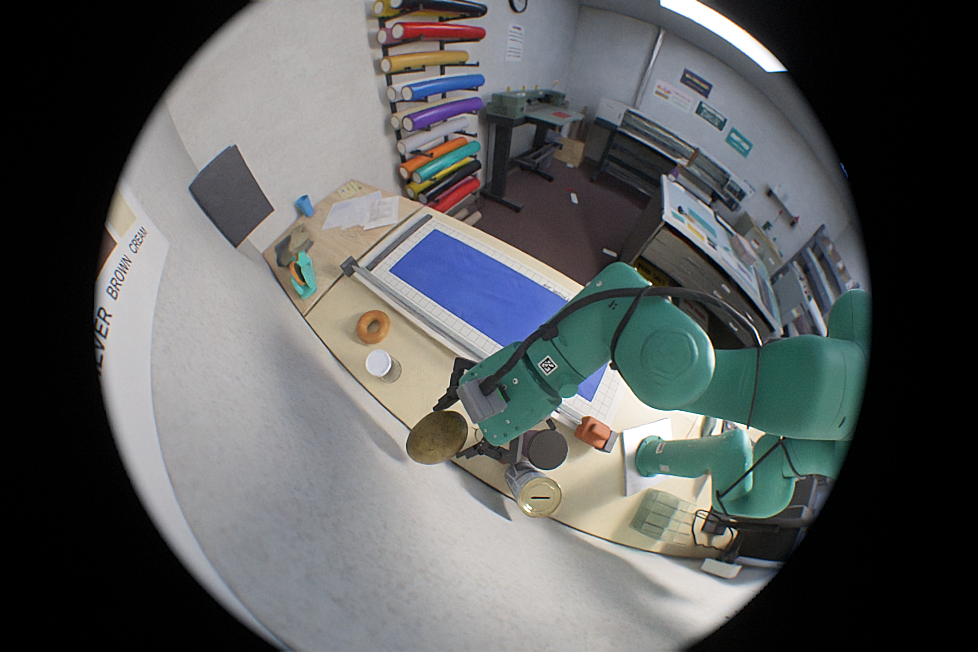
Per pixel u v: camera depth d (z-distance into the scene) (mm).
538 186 2466
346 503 112
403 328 599
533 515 270
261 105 328
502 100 1198
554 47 1324
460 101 952
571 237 2060
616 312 161
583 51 1480
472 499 295
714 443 234
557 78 1849
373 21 351
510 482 366
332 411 249
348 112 700
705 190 1693
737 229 1810
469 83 864
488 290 641
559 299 637
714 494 183
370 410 396
